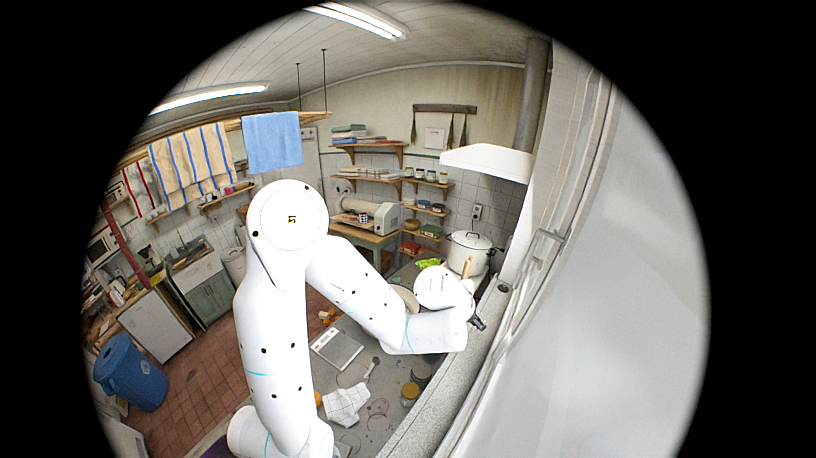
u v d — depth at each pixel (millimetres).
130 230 1138
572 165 508
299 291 254
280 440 272
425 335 458
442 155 877
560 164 557
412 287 1298
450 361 711
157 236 1459
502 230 1647
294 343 257
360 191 2300
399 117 1487
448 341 432
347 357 905
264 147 923
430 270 469
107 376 743
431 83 1141
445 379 662
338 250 324
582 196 270
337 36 593
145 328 1329
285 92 1503
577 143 448
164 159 509
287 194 192
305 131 1915
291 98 1806
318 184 2503
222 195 1881
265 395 246
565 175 555
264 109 1711
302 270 237
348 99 1571
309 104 1810
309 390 298
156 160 474
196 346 1871
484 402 507
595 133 189
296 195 199
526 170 700
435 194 1818
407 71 1142
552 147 554
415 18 446
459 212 1793
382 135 1694
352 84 1430
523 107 704
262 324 222
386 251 2523
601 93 136
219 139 689
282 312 234
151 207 684
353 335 1024
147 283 780
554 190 632
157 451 982
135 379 1032
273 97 1570
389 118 1537
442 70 1022
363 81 1365
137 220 1172
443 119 1317
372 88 1386
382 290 398
